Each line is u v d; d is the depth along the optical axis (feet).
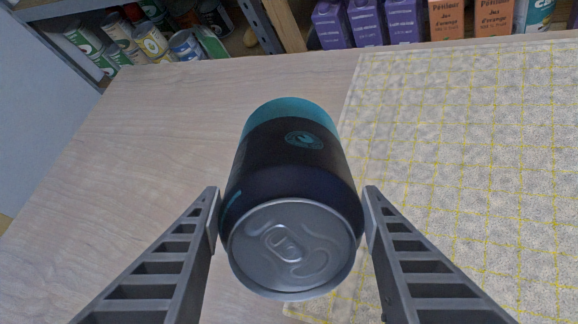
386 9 2.762
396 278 0.350
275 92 1.989
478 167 1.328
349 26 3.188
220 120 2.032
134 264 0.368
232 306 1.400
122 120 2.399
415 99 1.599
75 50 4.603
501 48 1.578
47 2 3.552
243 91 2.097
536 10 2.645
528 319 1.038
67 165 2.346
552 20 2.878
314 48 4.855
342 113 1.711
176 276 0.354
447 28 2.736
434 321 0.335
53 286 1.808
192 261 0.370
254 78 2.125
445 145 1.425
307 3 3.986
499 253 1.153
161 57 3.998
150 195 1.909
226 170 1.805
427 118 1.522
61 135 4.514
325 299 1.273
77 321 0.313
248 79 2.141
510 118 1.387
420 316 0.330
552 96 1.374
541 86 1.412
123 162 2.148
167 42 4.020
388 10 2.763
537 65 1.468
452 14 2.632
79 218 2.017
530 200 1.204
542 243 1.126
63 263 1.870
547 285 1.065
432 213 1.298
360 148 1.565
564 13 2.873
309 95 1.877
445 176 1.356
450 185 1.330
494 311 0.321
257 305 1.365
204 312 1.430
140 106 2.412
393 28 2.886
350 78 1.834
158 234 1.740
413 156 1.450
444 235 1.243
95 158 2.275
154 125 2.237
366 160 1.520
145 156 2.103
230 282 1.459
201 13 4.071
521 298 1.070
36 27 4.106
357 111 1.683
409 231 0.411
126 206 1.930
